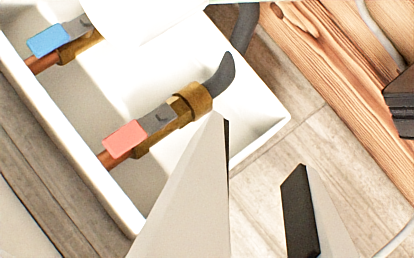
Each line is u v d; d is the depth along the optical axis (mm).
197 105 596
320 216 134
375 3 557
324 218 133
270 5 671
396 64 568
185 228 99
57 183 581
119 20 346
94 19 370
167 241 94
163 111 561
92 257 565
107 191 543
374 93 624
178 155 619
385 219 664
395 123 500
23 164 578
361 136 676
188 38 648
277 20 676
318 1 614
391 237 658
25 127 591
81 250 565
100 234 575
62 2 643
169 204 103
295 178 150
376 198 670
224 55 611
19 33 618
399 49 565
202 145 128
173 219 100
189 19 627
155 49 653
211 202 111
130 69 637
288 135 667
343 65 637
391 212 669
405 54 563
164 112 561
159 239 93
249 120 647
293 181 150
